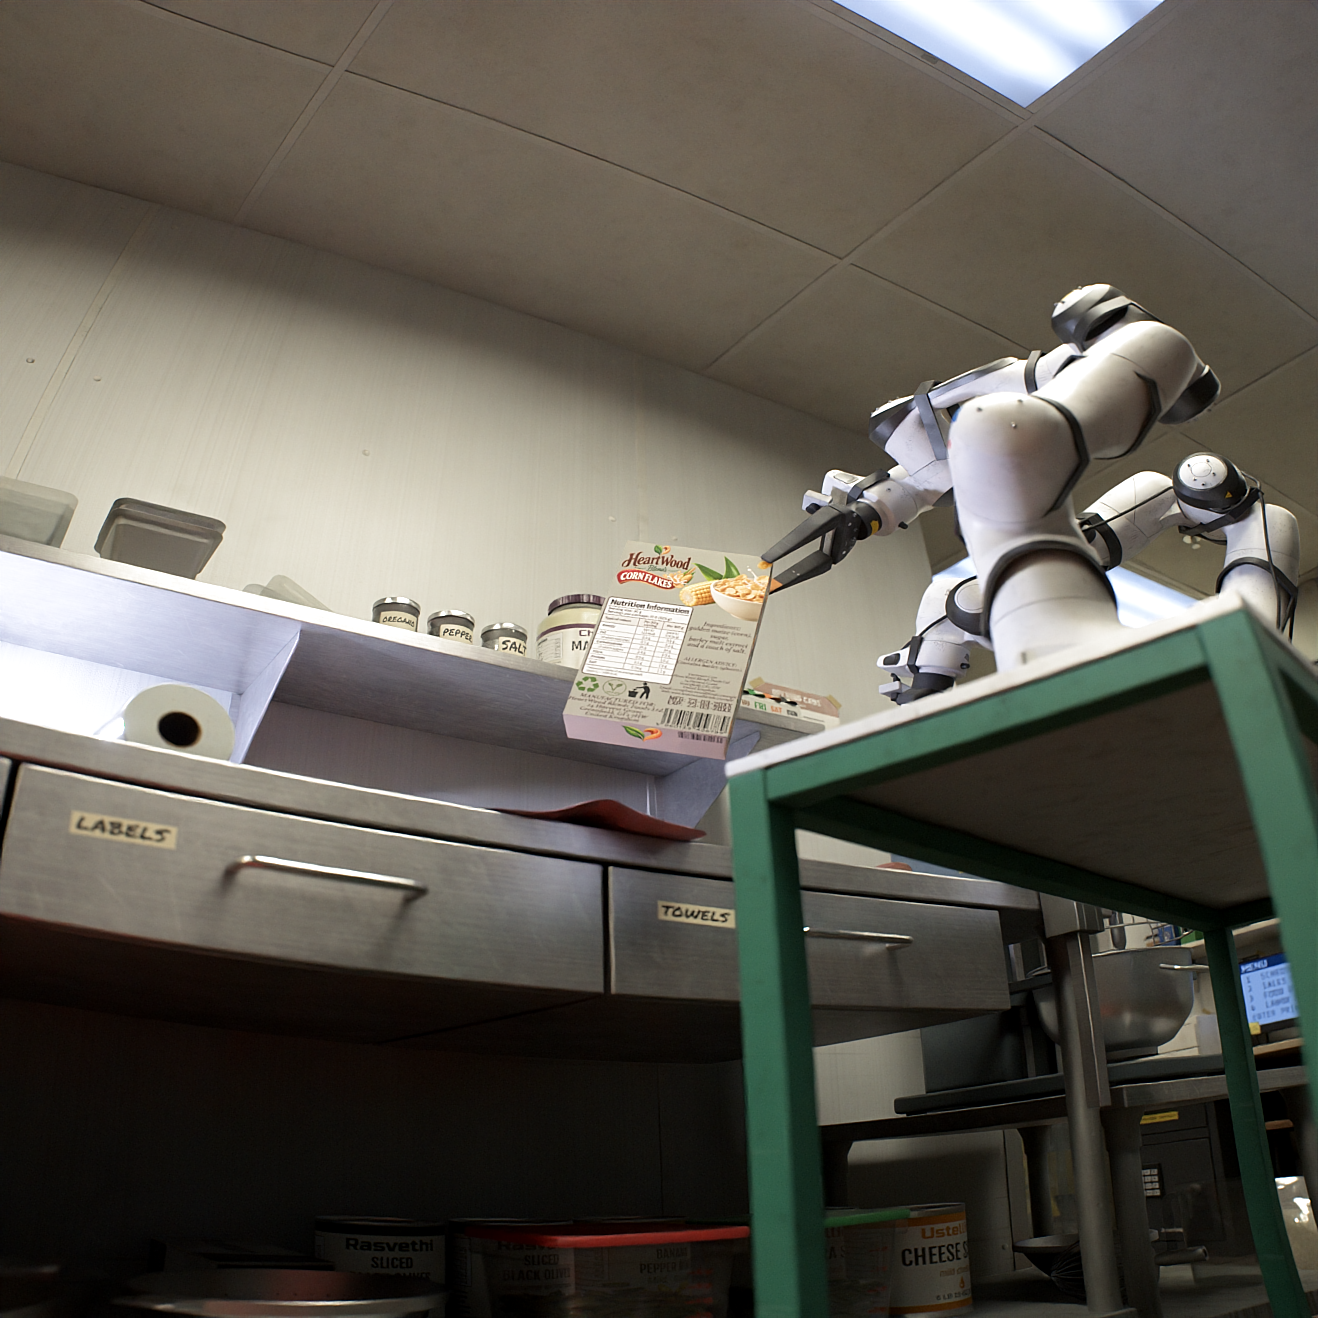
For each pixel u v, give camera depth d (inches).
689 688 54.72
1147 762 36.42
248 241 93.15
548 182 91.64
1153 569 154.29
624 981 40.47
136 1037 56.26
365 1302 32.06
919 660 68.43
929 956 48.84
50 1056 52.99
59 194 84.23
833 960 45.97
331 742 73.34
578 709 54.06
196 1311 30.63
